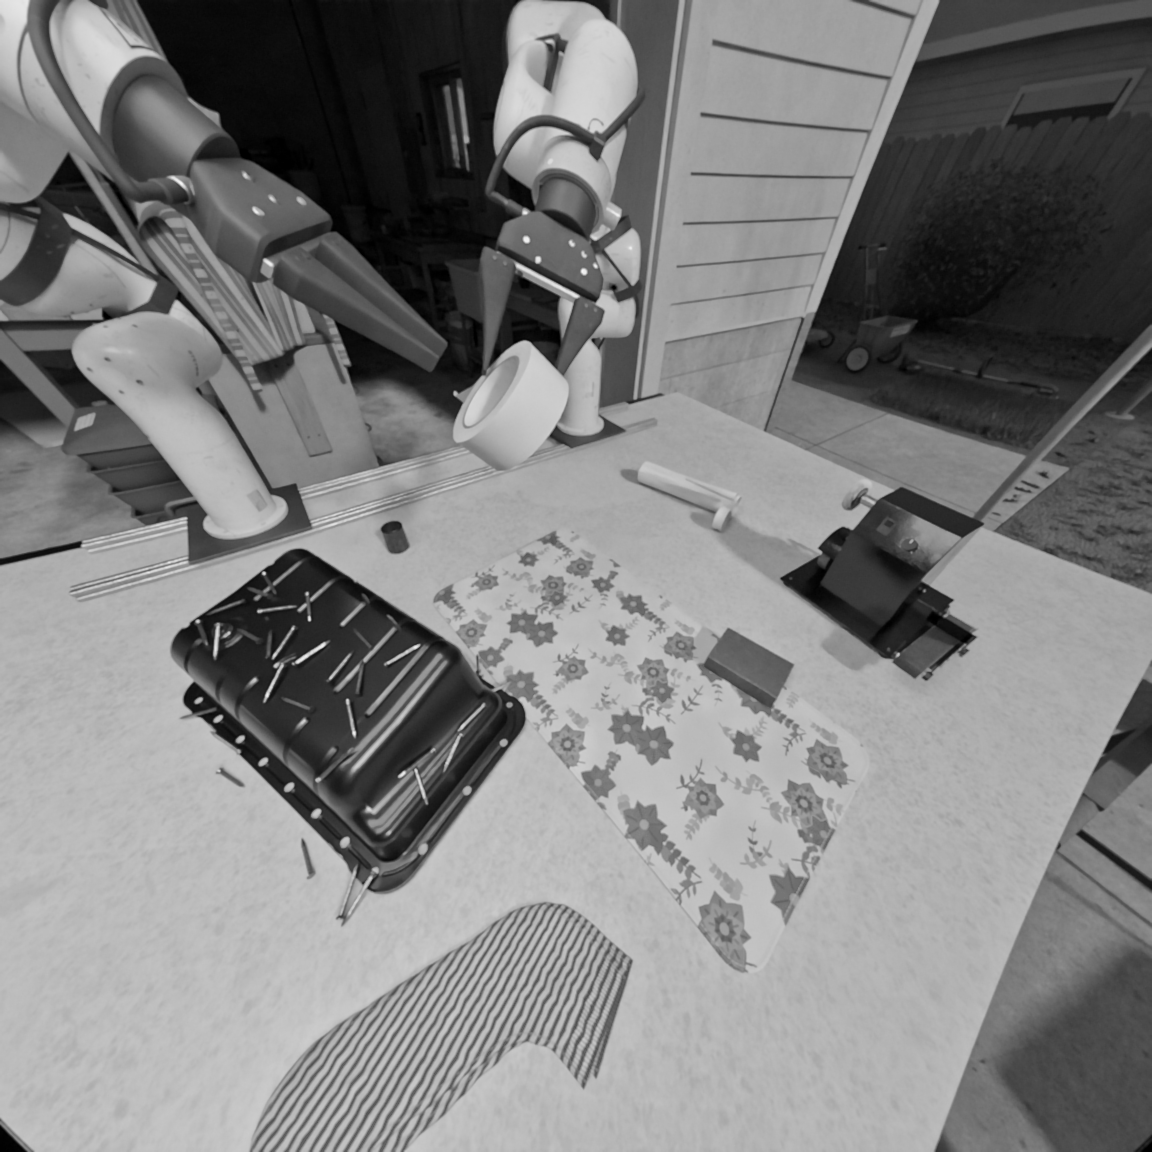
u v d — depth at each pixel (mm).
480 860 418
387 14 3834
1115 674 614
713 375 1890
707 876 411
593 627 639
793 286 1857
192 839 429
